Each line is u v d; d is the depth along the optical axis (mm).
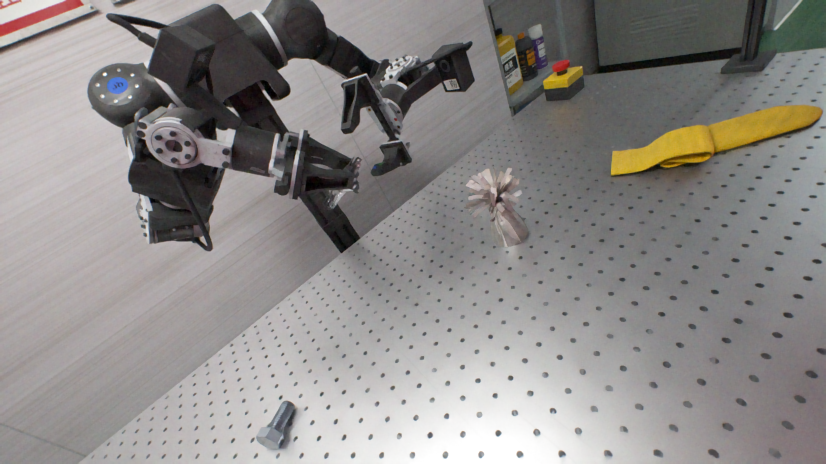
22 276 733
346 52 670
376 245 664
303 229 1073
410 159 561
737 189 414
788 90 514
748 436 245
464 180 720
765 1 550
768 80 553
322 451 374
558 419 303
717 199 414
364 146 1116
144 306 880
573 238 463
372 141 1128
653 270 377
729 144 468
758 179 412
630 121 629
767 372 268
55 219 738
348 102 475
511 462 292
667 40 2275
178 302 924
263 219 993
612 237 436
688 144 471
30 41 650
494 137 825
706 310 326
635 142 573
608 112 689
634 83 740
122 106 500
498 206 470
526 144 729
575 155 618
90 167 747
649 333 335
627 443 270
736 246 358
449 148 1329
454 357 396
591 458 272
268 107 624
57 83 685
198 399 529
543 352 356
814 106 456
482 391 351
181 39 303
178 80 319
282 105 938
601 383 311
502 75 1451
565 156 629
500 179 470
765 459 232
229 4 809
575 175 571
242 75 564
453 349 405
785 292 306
